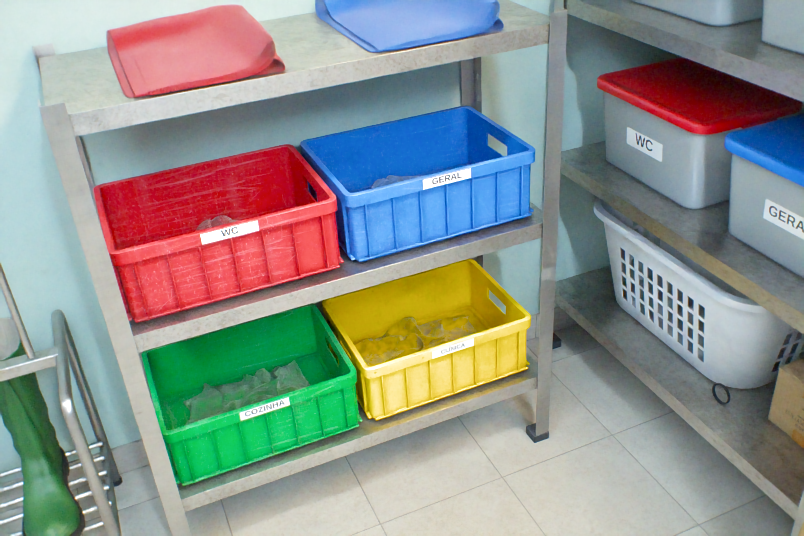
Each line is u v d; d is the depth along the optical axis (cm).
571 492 178.9
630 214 171.8
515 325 175.5
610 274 217.2
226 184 164.3
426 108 180.2
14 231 156.2
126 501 184.6
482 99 185.0
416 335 191.5
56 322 157.8
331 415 167.2
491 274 210.9
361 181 176.7
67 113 115.3
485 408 204.1
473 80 180.6
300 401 161.0
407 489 182.5
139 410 143.4
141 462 192.8
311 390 160.9
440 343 189.0
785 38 139.0
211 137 163.3
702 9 157.9
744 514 170.9
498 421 199.7
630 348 189.4
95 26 145.1
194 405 177.8
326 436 168.3
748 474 157.7
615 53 194.1
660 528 169.1
